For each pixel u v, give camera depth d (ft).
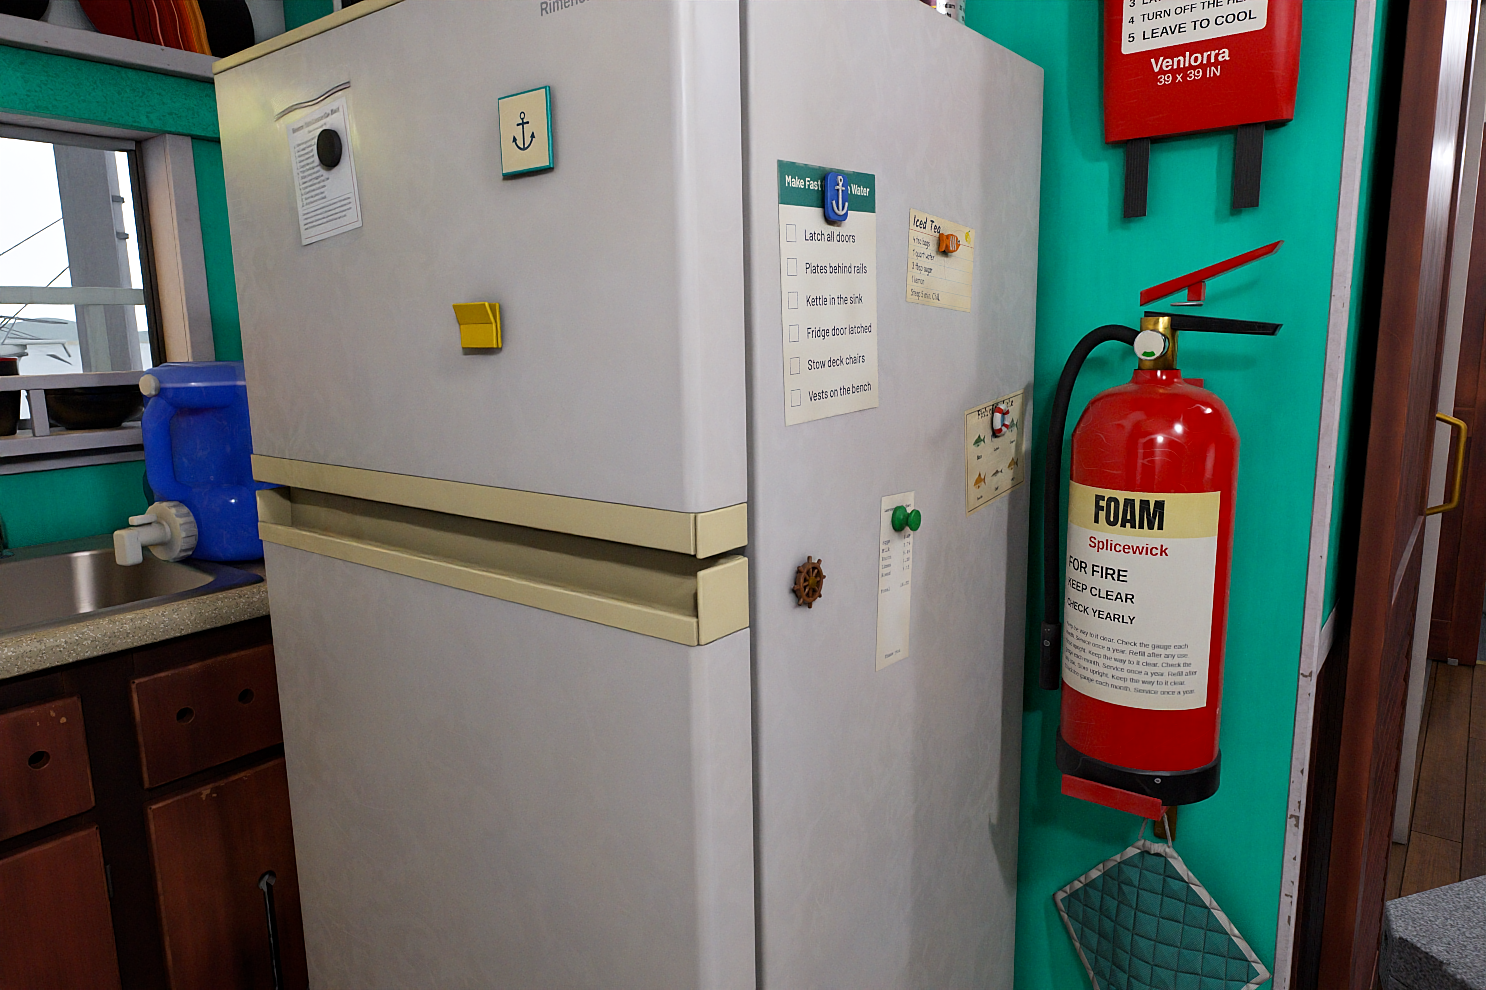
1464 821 7.823
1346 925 3.413
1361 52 2.738
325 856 3.264
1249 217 2.976
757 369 2.111
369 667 2.899
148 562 4.974
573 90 2.027
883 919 2.835
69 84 5.046
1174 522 2.745
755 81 2.012
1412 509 4.486
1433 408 4.939
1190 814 3.351
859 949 2.732
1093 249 3.278
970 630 3.150
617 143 1.972
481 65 2.195
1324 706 3.415
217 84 2.959
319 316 2.786
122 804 4.028
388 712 2.868
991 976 3.592
